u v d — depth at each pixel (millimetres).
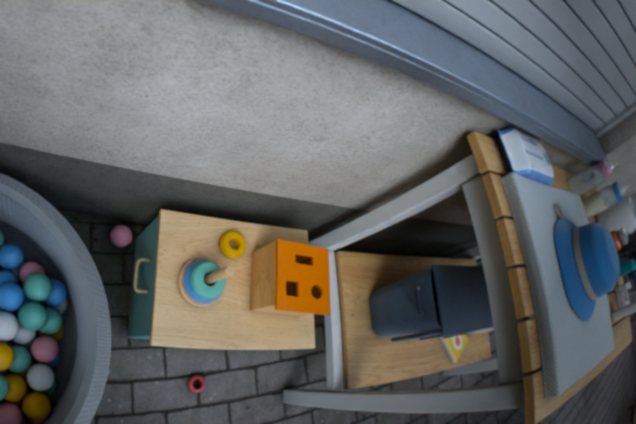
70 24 520
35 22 521
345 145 704
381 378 815
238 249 880
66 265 882
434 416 984
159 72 587
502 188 524
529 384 328
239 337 785
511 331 422
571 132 547
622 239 477
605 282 339
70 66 594
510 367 395
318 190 883
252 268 877
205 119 678
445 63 451
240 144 737
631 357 1338
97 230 1139
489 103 477
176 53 548
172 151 784
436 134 638
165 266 840
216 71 571
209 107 648
